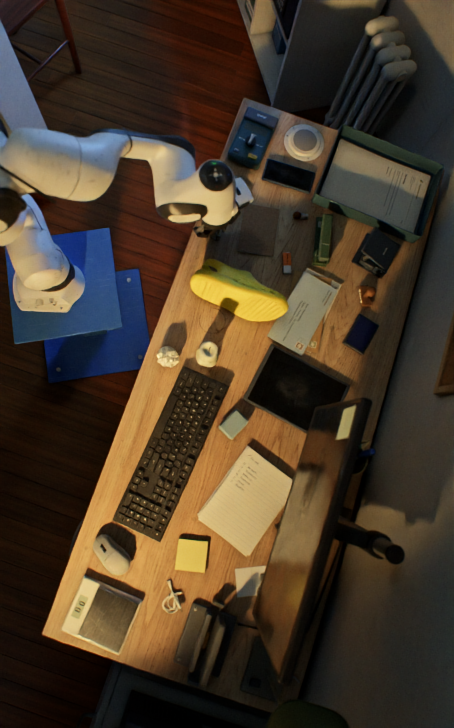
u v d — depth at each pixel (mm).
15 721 1737
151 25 2266
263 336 1273
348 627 1054
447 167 1441
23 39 2209
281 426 1237
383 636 904
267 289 1197
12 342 1970
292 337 1269
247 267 1302
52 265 1088
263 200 1339
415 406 1115
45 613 1808
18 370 1953
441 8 1488
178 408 1207
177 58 2245
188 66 2241
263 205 1336
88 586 1125
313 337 1277
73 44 2025
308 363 1261
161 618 1141
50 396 1945
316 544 789
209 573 1165
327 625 1163
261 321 1280
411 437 1081
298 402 1241
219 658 1123
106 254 1480
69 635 1120
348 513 1200
